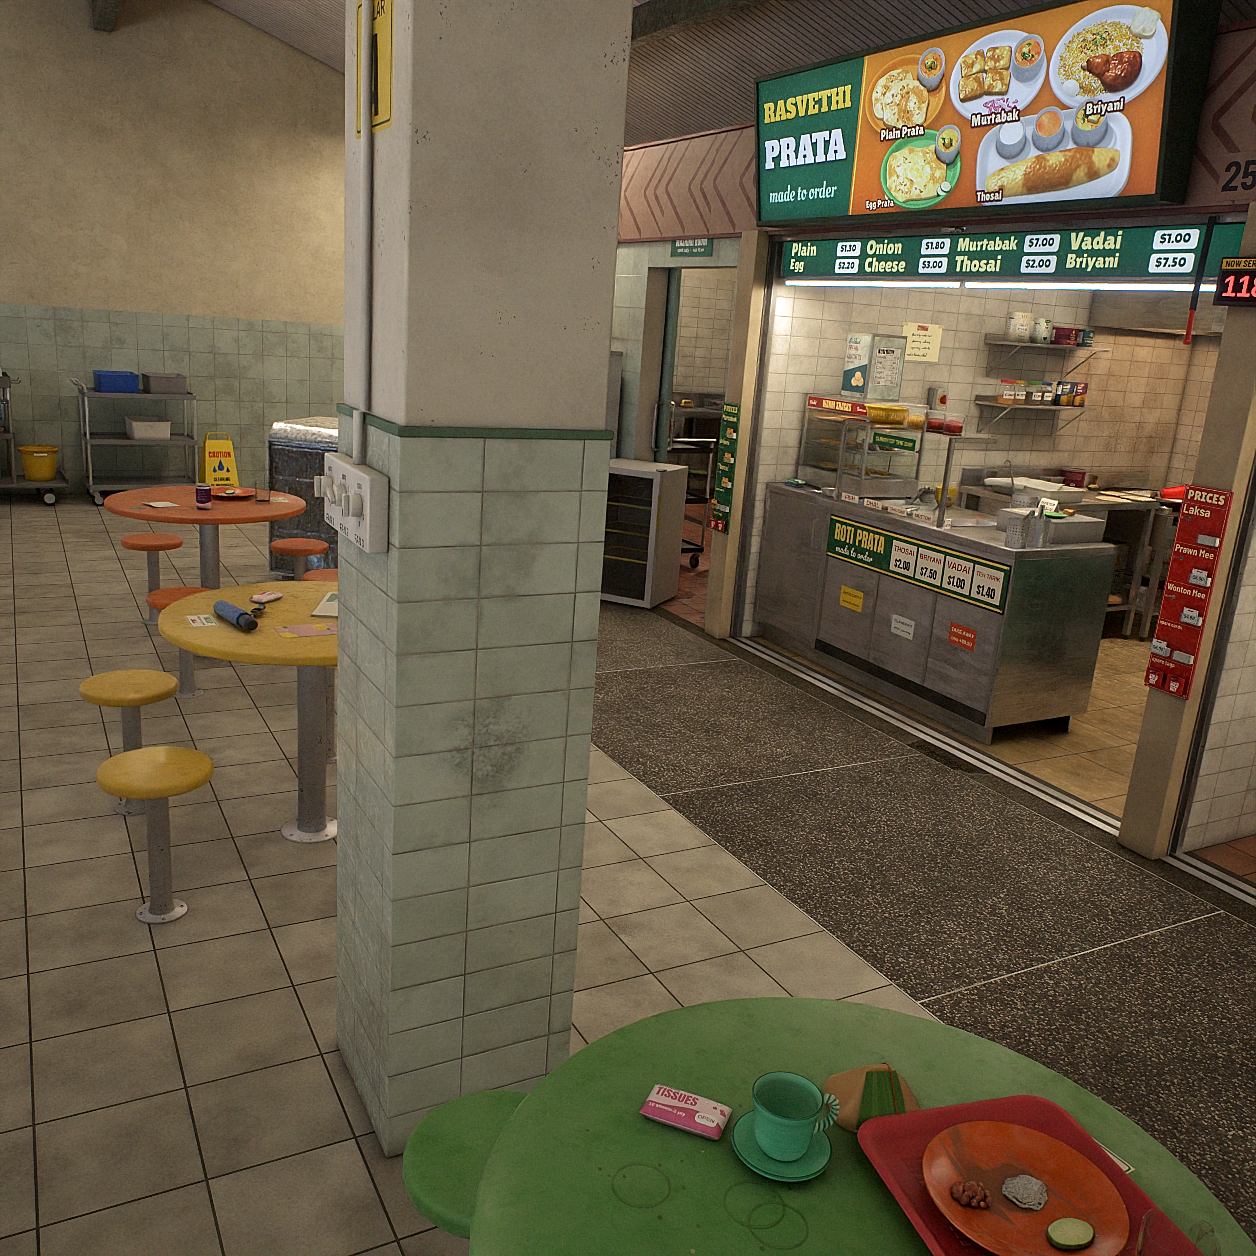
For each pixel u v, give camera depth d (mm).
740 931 3289
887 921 3407
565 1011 2435
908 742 4942
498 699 2147
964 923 3429
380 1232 2130
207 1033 2663
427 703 2078
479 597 2070
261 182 9266
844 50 5717
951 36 4307
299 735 3596
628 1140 1362
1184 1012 3047
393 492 1966
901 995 3028
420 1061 2288
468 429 1970
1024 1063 1566
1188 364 7635
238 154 9129
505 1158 1318
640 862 3663
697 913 3372
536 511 2079
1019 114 4104
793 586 6054
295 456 6706
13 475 8461
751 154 5865
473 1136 1774
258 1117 2404
